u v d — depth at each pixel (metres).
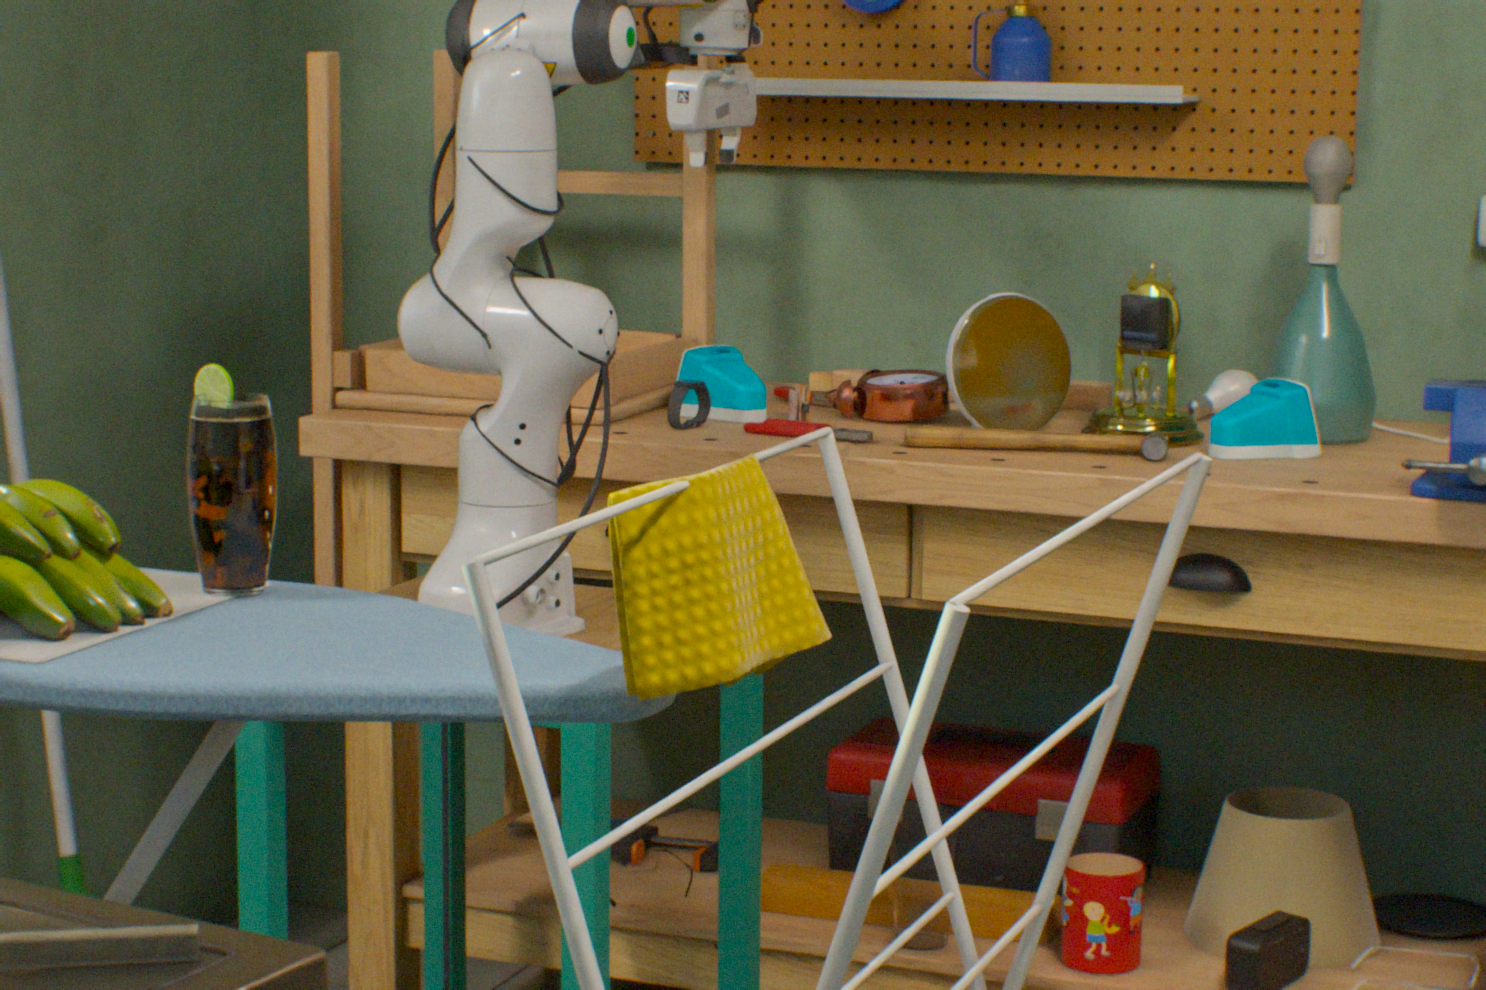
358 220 4.141
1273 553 3.142
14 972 1.576
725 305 3.939
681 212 3.943
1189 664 3.762
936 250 3.809
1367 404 3.396
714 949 3.498
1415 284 3.574
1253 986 3.238
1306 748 3.719
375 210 4.128
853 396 3.766
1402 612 3.097
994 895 3.507
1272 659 3.718
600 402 3.473
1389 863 3.700
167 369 4.000
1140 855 3.630
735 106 3.583
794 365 3.913
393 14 4.068
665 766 4.085
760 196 3.895
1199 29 3.606
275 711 2.054
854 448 3.323
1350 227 3.594
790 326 3.907
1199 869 3.800
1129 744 3.687
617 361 3.540
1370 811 3.699
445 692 2.055
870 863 1.610
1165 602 3.198
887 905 3.495
